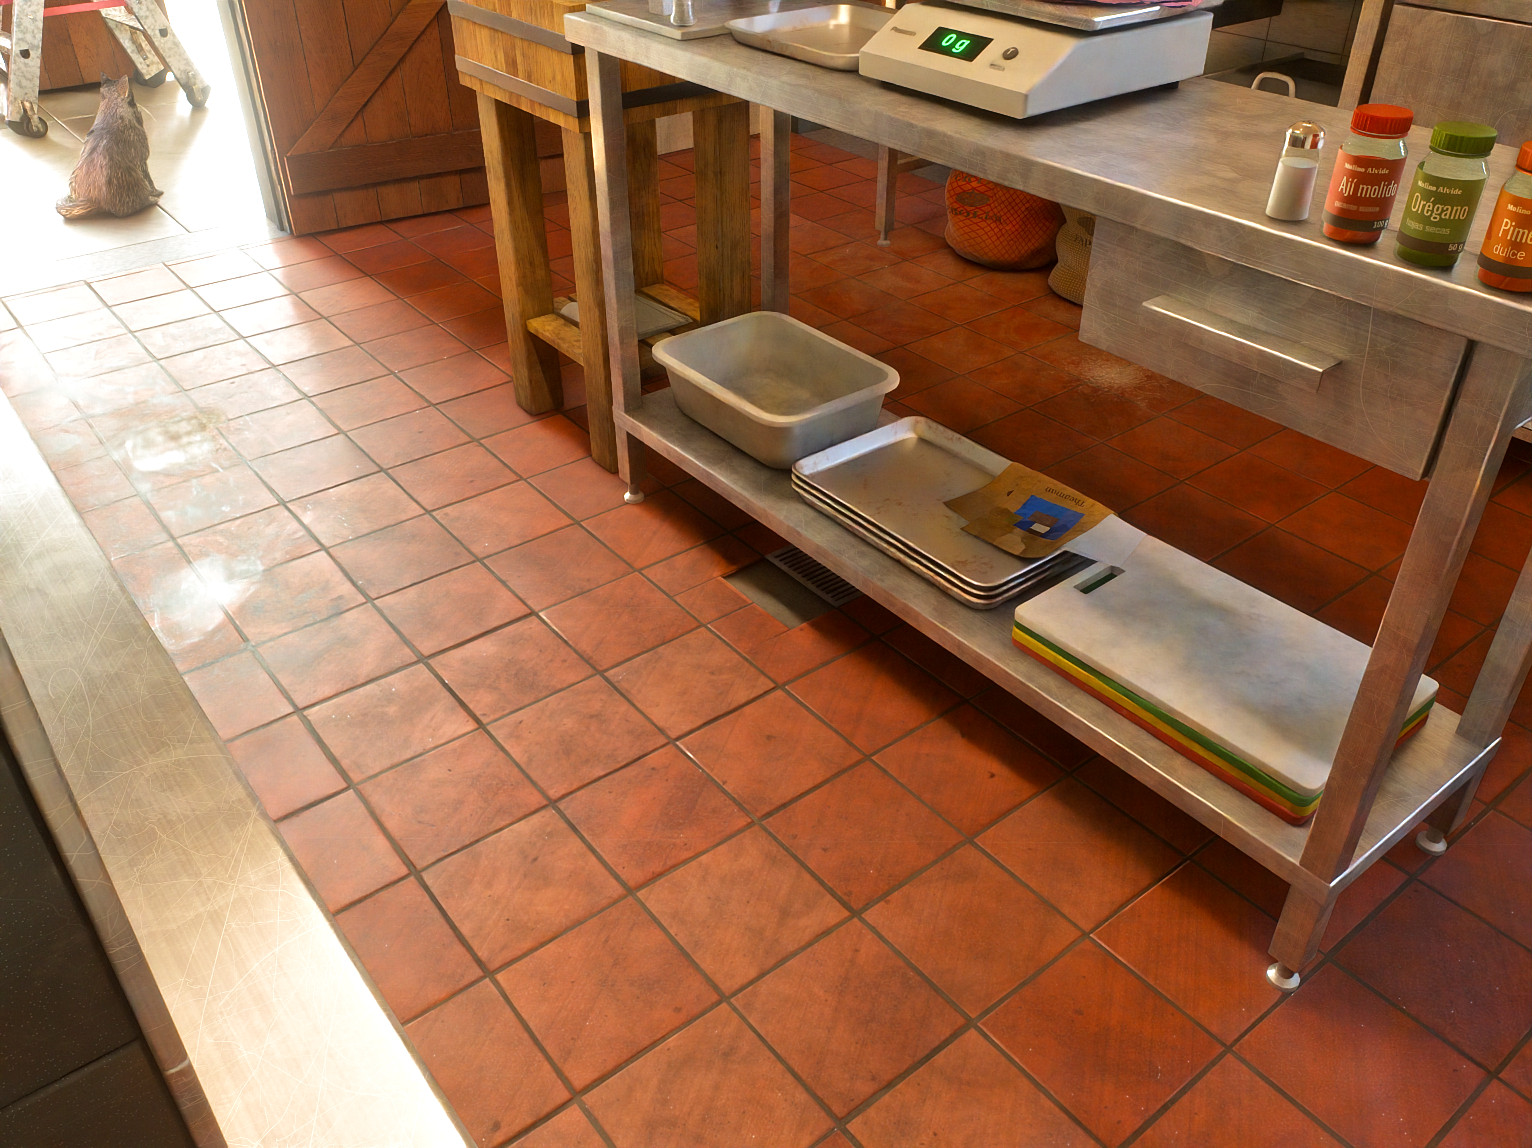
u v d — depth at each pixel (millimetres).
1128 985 1501
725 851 1678
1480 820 1728
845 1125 1353
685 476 2503
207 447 2596
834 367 2272
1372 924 1579
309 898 461
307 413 2727
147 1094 287
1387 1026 1455
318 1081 399
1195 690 1552
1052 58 1382
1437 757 1540
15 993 253
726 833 1704
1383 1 2277
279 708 1916
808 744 1852
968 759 1825
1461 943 1554
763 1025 1454
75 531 668
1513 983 1504
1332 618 2114
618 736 1865
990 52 1434
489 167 2454
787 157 2267
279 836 488
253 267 3445
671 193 3988
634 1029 1449
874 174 4159
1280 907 1601
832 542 1938
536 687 1960
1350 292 1087
